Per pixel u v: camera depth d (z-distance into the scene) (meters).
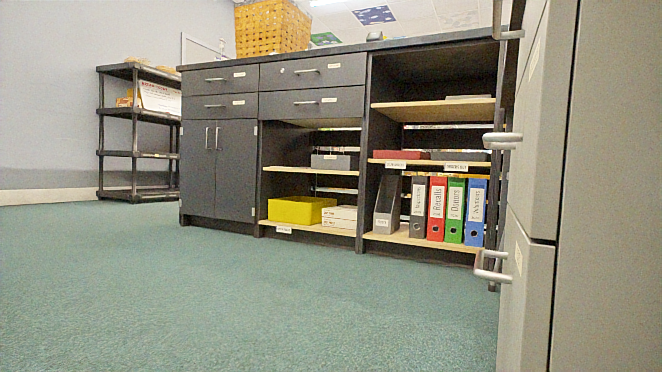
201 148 2.167
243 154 2.025
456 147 2.122
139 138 3.918
